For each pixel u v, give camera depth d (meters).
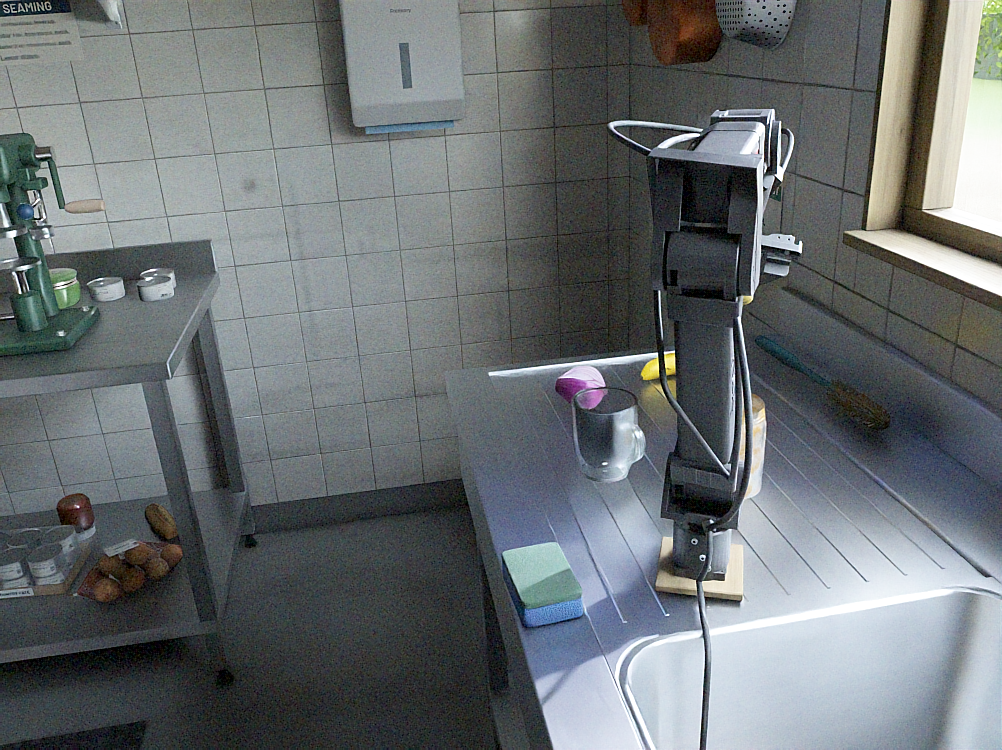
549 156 2.317
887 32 1.156
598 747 0.689
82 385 1.629
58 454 2.400
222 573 2.085
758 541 0.955
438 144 2.253
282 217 2.256
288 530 2.614
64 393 2.336
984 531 0.937
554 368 1.465
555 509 1.042
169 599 1.998
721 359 0.751
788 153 0.961
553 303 2.484
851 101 1.263
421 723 1.856
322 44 2.111
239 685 1.994
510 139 2.281
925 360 1.159
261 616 2.231
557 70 2.233
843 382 1.235
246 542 2.536
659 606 0.860
